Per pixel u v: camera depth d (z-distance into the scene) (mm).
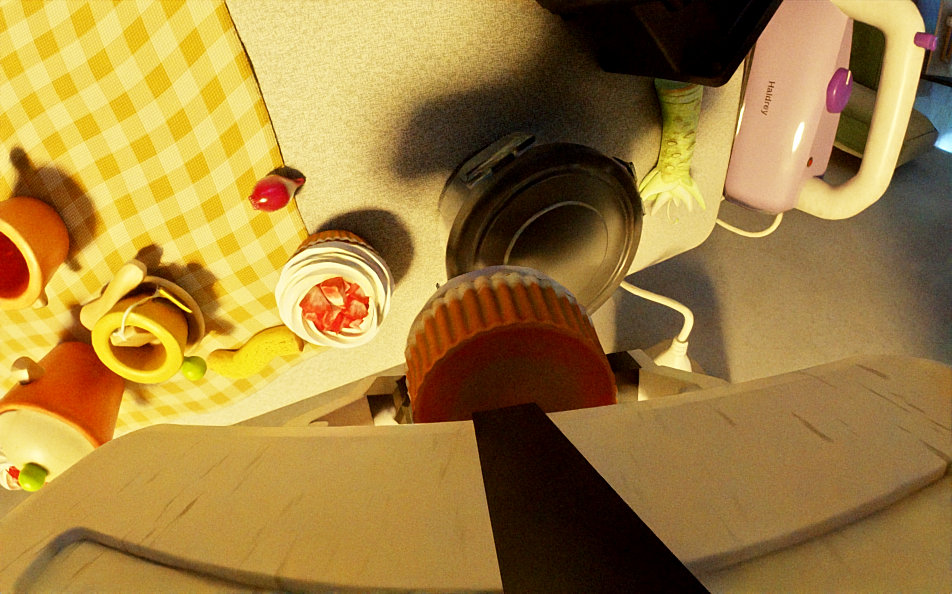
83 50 99
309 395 269
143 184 143
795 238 519
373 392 103
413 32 159
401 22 154
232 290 197
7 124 94
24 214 102
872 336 338
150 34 110
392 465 54
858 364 58
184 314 181
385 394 102
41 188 117
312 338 183
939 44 1404
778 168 273
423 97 181
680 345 274
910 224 498
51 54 91
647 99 230
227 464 55
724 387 64
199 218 167
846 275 428
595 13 146
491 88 191
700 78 140
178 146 143
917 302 356
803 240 511
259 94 148
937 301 347
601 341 420
